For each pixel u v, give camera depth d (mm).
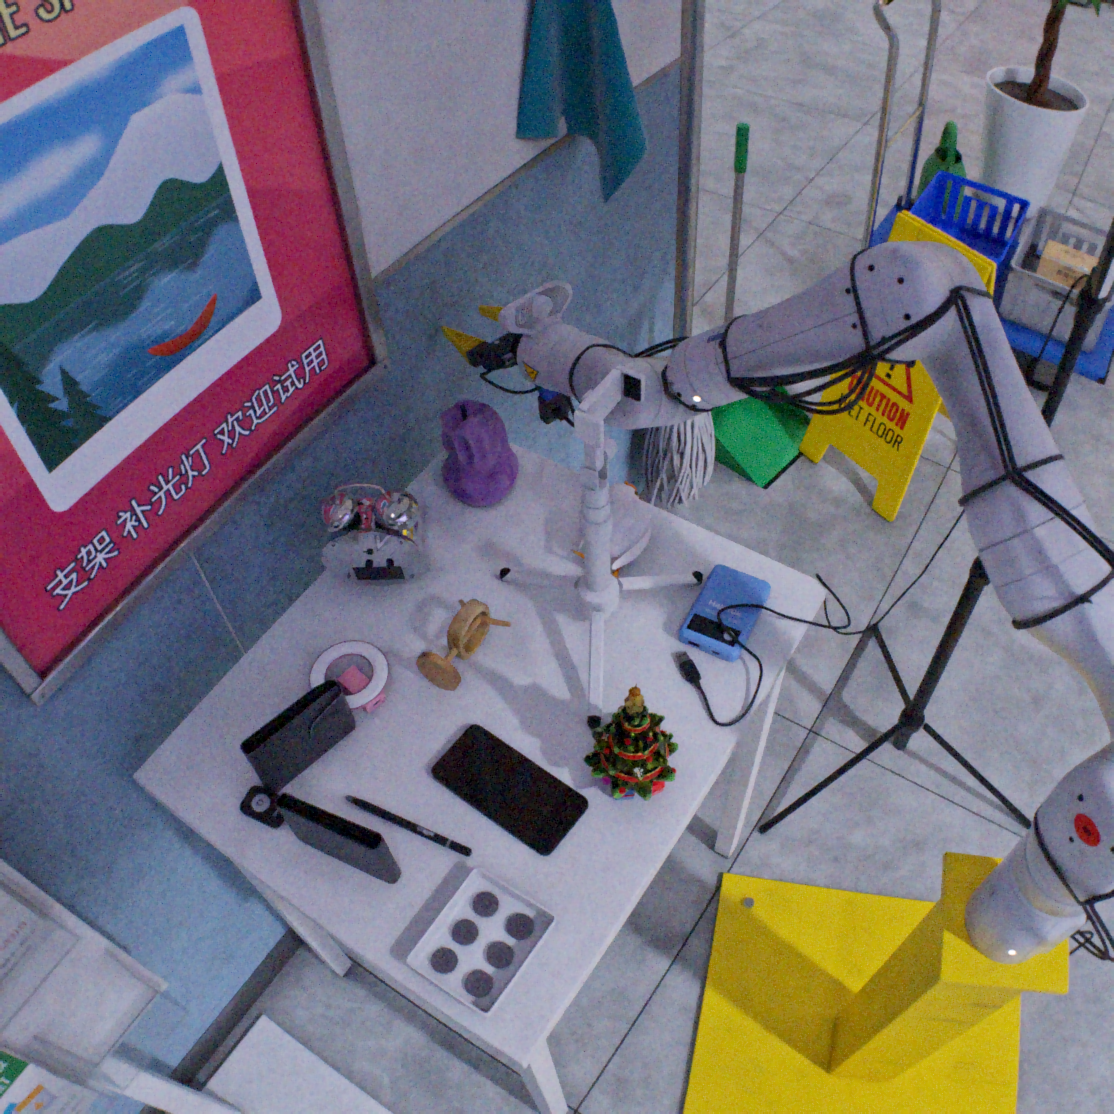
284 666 1037
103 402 792
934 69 3575
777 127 3221
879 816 1664
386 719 991
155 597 959
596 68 1123
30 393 721
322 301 979
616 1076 1421
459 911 861
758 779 1725
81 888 1026
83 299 726
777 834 1658
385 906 868
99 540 854
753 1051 1420
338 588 1098
